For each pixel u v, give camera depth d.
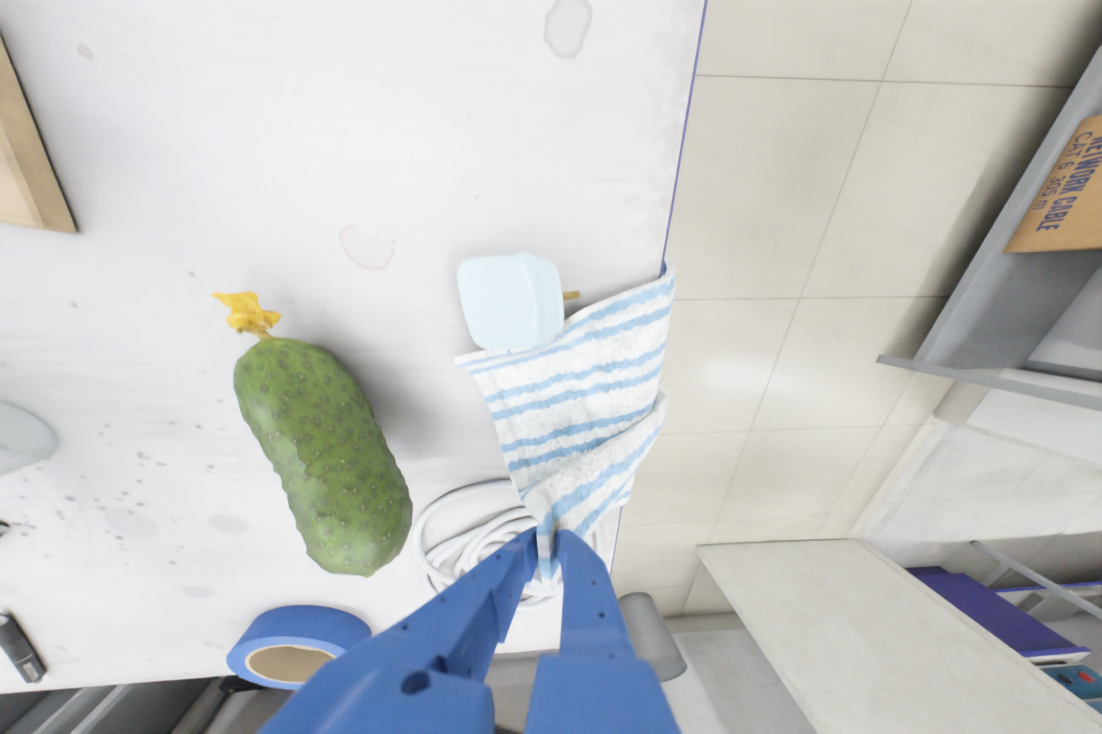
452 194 0.132
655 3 0.109
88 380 0.158
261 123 0.117
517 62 0.114
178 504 0.199
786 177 0.780
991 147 0.780
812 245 0.860
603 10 0.109
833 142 0.752
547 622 0.294
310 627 0.242
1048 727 0.855
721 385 1.052
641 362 0.159
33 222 0.117
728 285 0.896
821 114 0.725
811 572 1.310
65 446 0.174
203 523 0.208
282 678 0.264
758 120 0.723
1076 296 0.860
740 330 0.964
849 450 1.233
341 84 0.114
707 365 1.013
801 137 0.743
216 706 1.354
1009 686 0.943
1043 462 1.343
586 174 0.131
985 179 0.813
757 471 1.252
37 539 0.204
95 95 0.111
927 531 1.521
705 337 0.967
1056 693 0.929
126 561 0.219
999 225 0.770
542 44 0.112
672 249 0.840
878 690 0.926
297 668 0.274
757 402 1.095
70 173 0.120
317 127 0.119
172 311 0.145
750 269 0.879
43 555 0.211
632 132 0.126
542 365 0.164
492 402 0.174
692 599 1.664
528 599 0.269
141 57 0.107
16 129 0.108
